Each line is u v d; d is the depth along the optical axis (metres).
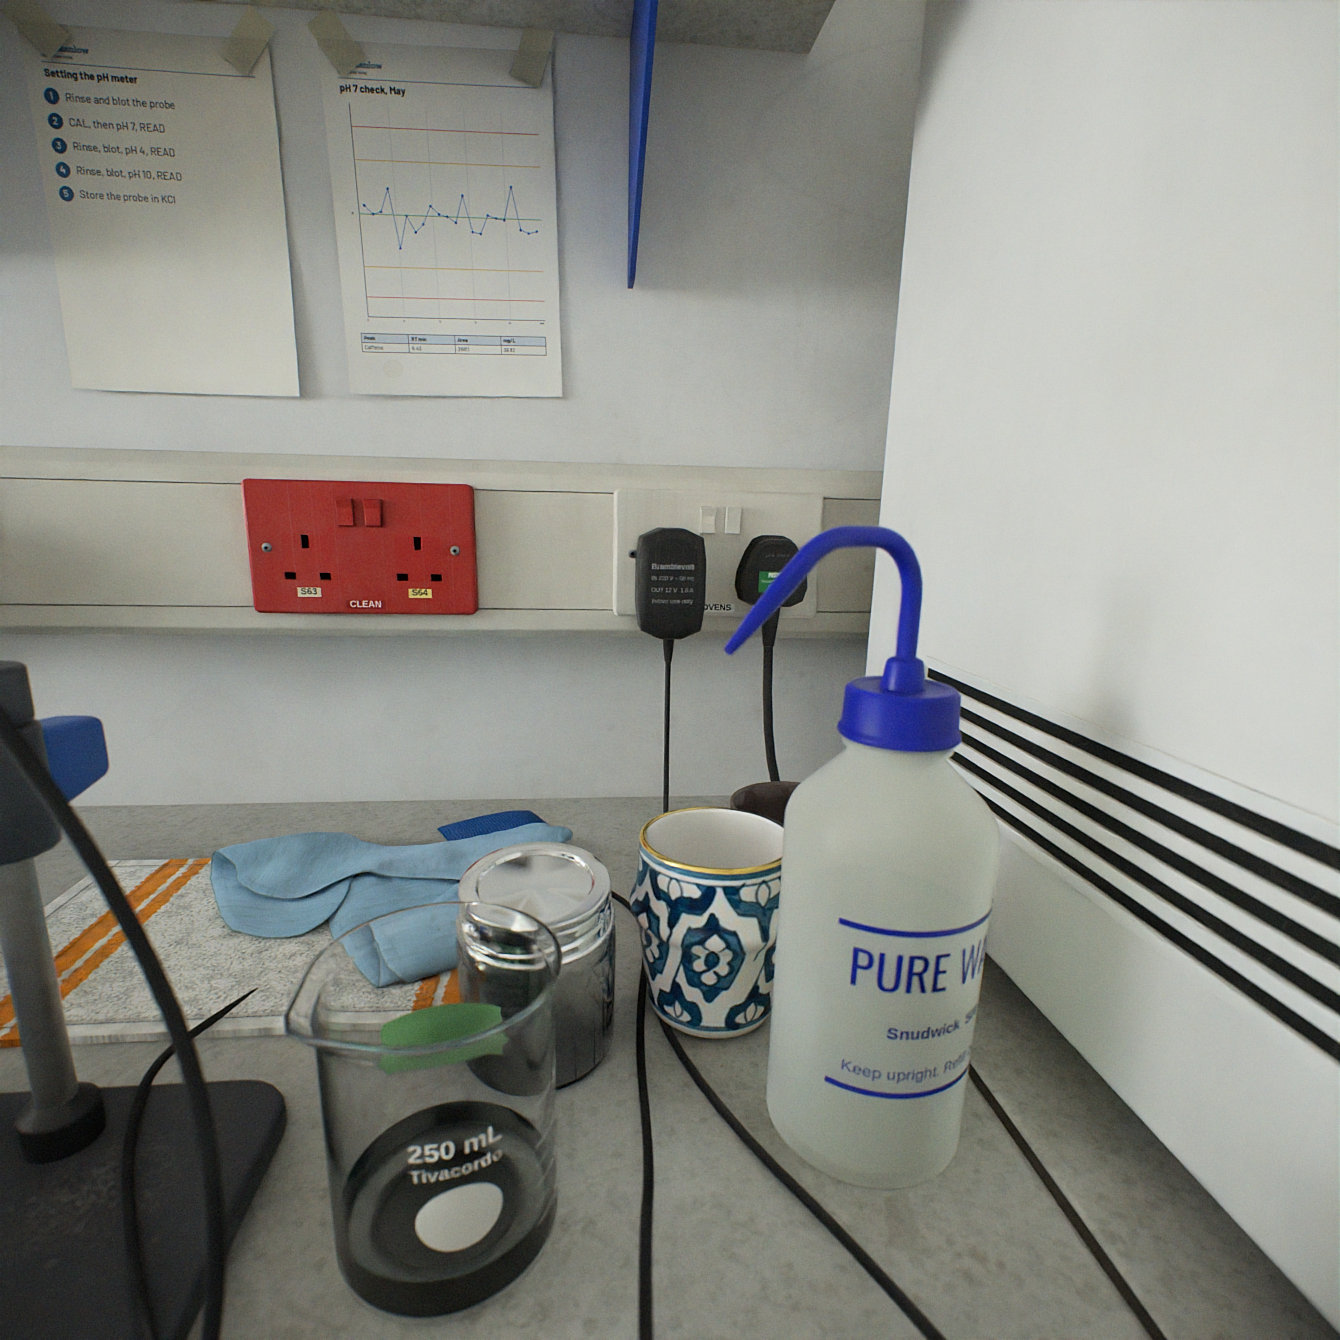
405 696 0.591
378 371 0.530
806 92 0.518
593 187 0.519
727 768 0.633
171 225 0.497
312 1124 0.287
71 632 0.506
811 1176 0.269
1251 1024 0.222
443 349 0.532
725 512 0.518
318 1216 0.250
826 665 0.620
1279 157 0.212
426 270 0.519
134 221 0.495
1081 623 0.297
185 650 0.566
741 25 0.481
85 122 0.480
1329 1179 0.199
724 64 0.509
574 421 0.554
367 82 0.489
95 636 0.557
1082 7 0.295
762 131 0.521
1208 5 0.236
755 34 0.490
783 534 0.526
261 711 0.582
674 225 0.530
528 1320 0.219
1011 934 0.346
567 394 0.549
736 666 0.612
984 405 0.367
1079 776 0.298
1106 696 0.283
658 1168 0.271
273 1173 0.266
